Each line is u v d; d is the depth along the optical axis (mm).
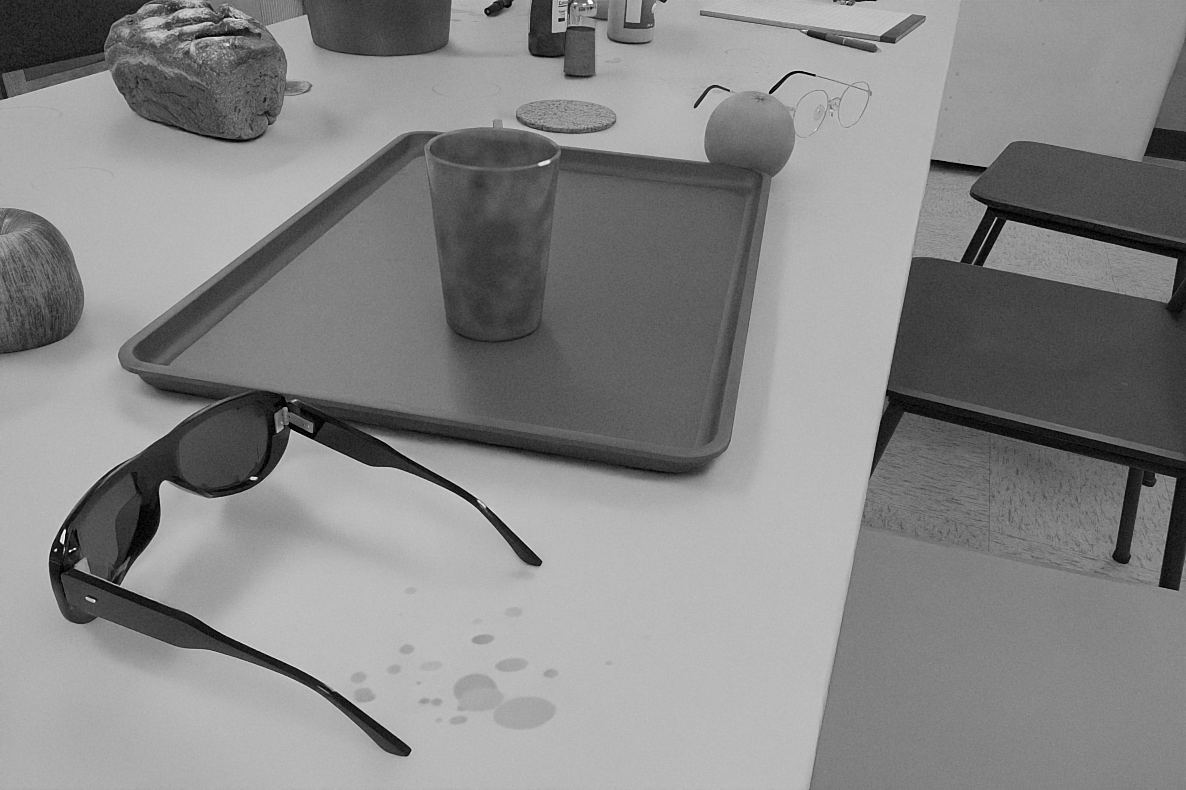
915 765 674
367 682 346
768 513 440
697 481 459
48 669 344
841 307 627
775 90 1076
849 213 775
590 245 684
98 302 583
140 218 695
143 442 463
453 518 426
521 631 371
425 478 408
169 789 306
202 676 345
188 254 647
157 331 520
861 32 1375
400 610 377
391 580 391
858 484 463
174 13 826
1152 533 1633
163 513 420
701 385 527
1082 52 2923
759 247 654
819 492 456
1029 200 1694
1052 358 1197
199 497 430
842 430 503
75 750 316
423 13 1141
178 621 321
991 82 3047
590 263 657
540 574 399
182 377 480
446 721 333
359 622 371
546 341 560
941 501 1681
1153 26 2830
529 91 1044
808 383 542
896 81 1167
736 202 772
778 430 500
